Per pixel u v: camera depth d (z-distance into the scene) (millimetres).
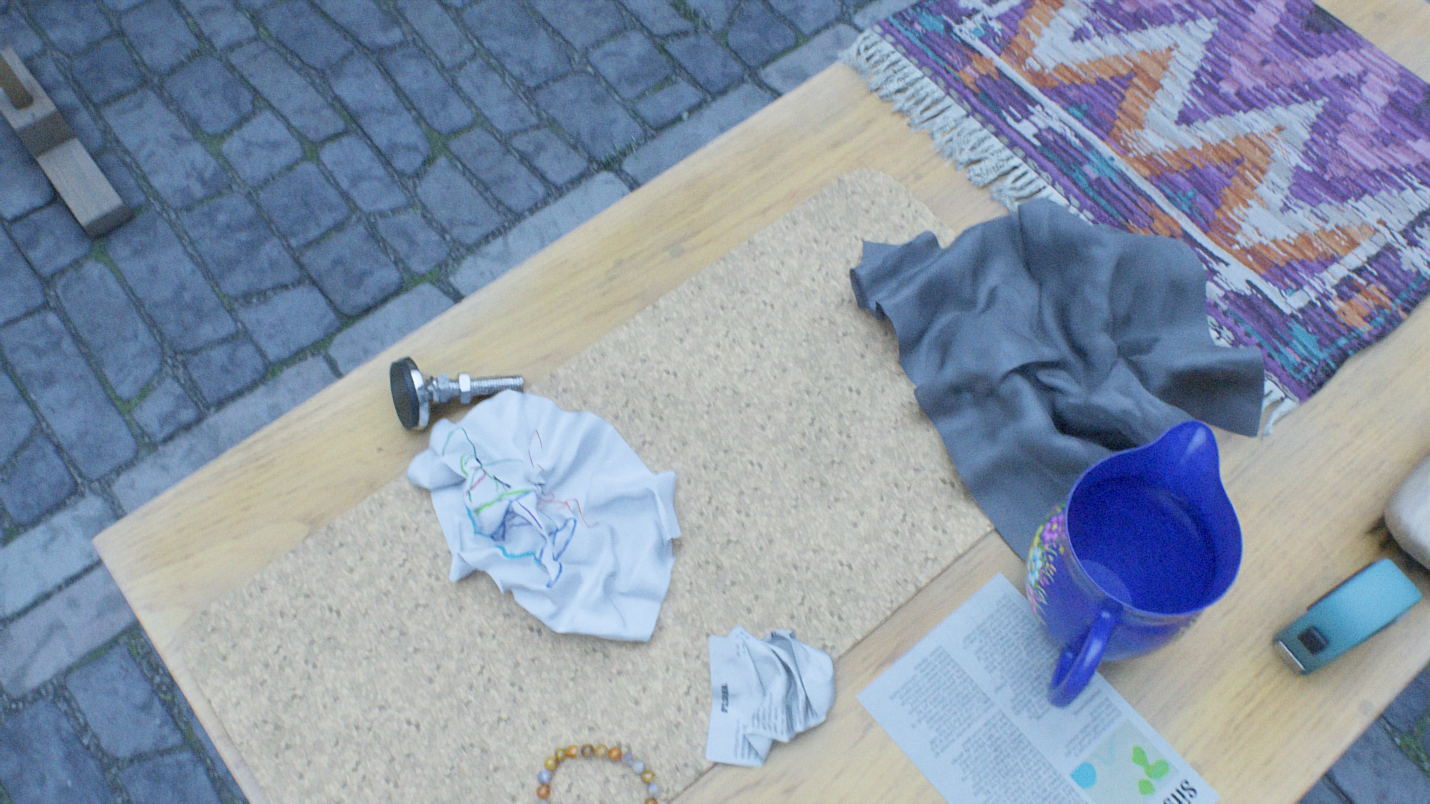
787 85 1912
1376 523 747
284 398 1638
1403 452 771
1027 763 676
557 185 1815
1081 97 905
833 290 826
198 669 698
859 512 746
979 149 882
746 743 677
